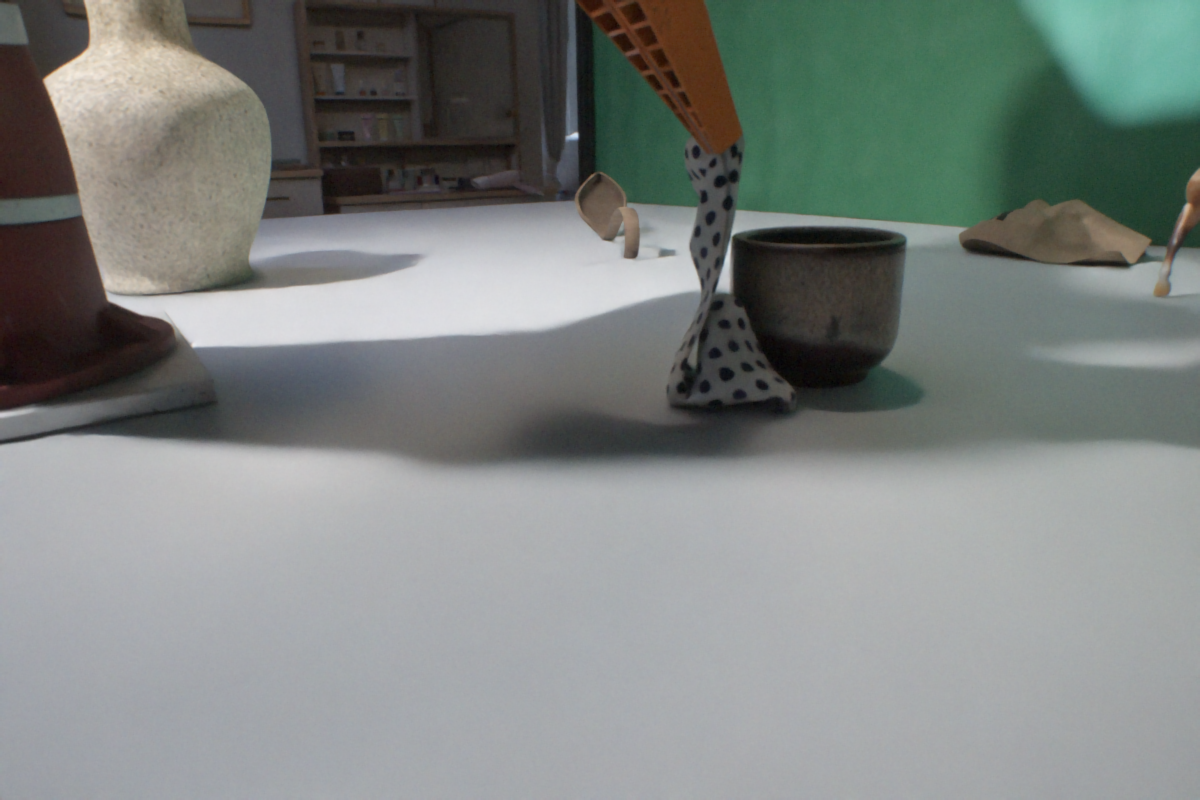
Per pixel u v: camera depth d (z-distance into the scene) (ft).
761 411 1.182
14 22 1.222
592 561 0.760
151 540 0.817
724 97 1.131
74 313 1.293
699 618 0.666
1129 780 0.486
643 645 0.632
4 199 1.182
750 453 1.021
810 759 0.509
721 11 4.788
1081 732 0.522
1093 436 1.055
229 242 2.366
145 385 1.227
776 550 0.776
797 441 1.060
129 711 0.560
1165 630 0.631
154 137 2.073
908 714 0.546
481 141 11.562
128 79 2.054
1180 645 0.613
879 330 1.229
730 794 0.482
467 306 2.036
